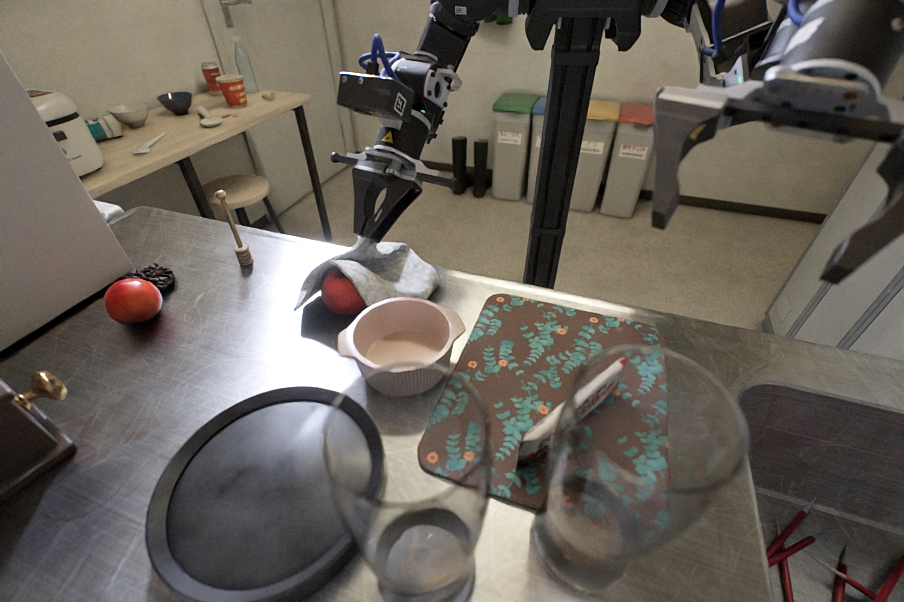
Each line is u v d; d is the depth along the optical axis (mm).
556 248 807
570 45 598
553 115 654
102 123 1346
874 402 414
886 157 235
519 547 316
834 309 1262
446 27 600
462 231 2317
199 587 282
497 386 427
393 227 2356
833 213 1382
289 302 538
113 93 1519
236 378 443
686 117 274
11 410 334
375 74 441
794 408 444
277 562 295
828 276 235
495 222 2391
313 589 291
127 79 1552
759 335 484
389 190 492
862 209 1239
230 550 301
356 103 432
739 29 476
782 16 366
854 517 494
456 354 467
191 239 657
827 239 1382
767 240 2223
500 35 2319
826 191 2246
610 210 2417
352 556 309
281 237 657
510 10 573
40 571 306
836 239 1332
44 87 1333
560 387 425
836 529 481
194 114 1597
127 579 302
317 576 284
